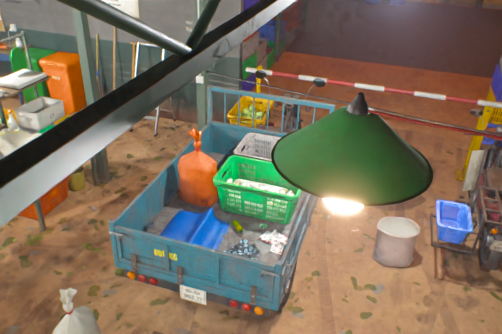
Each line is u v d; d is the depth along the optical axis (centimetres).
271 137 442.7
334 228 489.6
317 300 401.3
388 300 404.2
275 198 360.3
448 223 438.8
